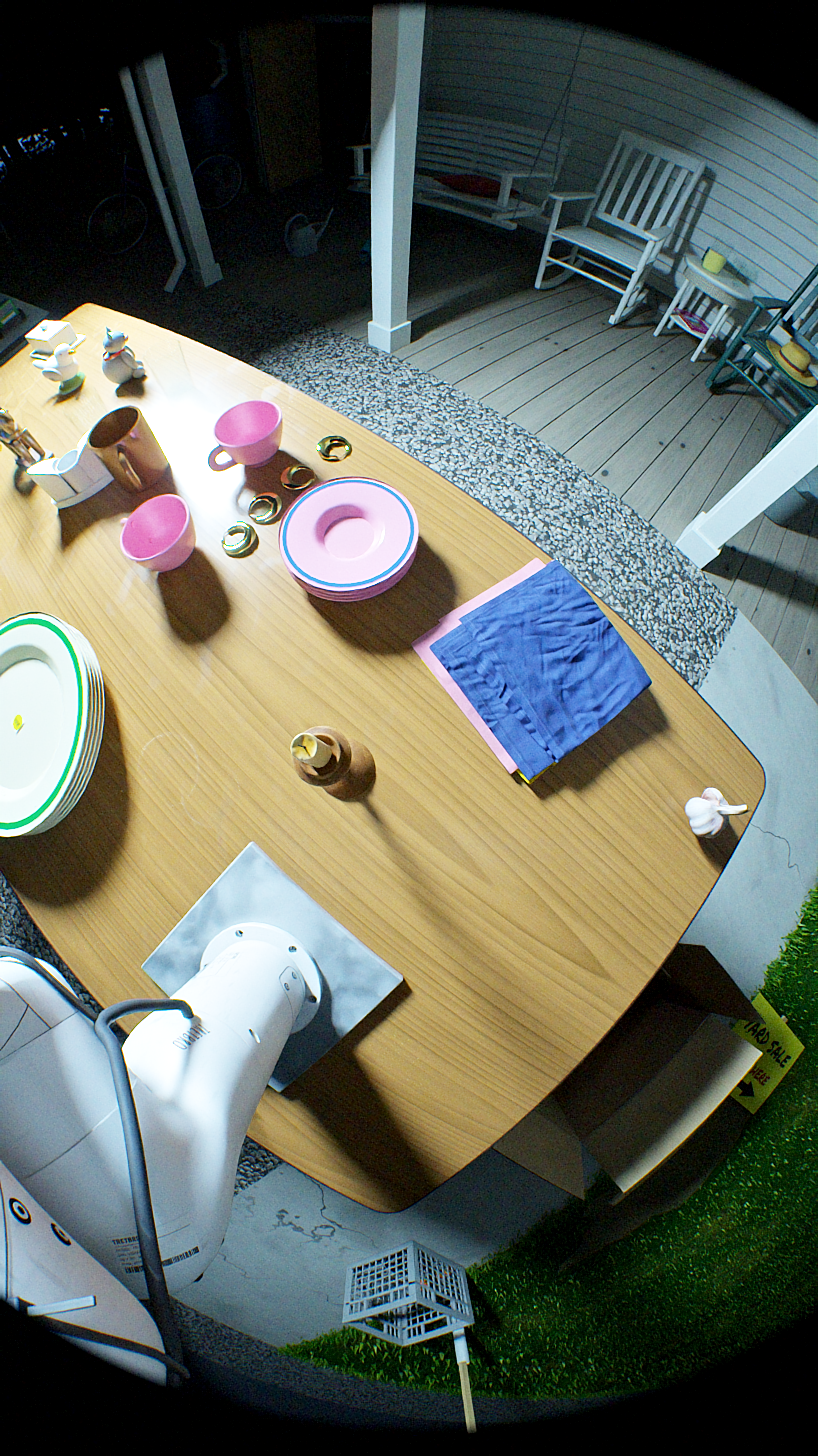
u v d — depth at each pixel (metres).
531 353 1.531
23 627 0.359
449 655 0.421
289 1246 0.770
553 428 1.425
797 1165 0.862
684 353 1.688
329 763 0.267
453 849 0.396
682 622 1.292
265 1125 0.322
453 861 0.394
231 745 0.401
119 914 0.358
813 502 1.209
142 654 0.412
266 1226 0.790
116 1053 0.114
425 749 0.412
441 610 0.441
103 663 0.407
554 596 0.431
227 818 0.387
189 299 1.559
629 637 0.450
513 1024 0.364
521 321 1.595
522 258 1.806
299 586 0.436
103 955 0.346
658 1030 0.854
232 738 0.402
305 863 0.385
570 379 1.508
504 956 0.379
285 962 0.332
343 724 0.412
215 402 0.488
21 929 0.950
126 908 0.360
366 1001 0.353
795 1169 0.857
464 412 1.409
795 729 1.254
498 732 0.411
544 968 0.378
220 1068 0.169
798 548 1.437
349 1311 0.536
